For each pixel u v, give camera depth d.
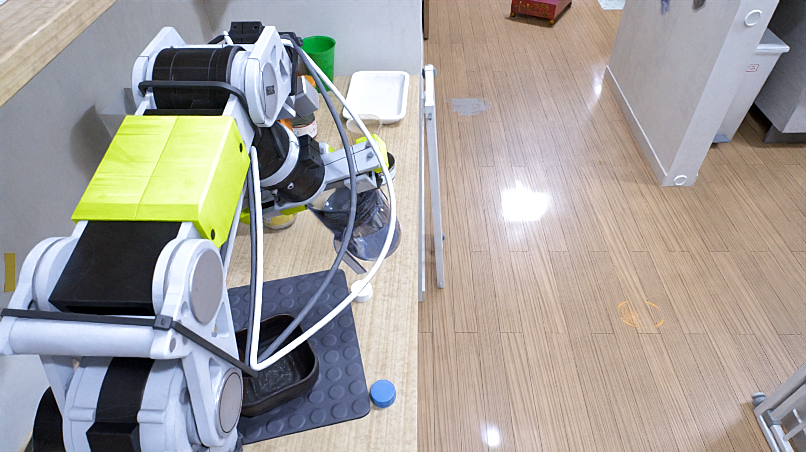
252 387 0.638
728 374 1.607
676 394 1.564
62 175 0.679
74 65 0.703
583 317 1.773
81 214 0.264
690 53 2.021
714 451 1.442
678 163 2.164
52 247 0.246
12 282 0.595
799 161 2.349
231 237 0.392
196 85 0.312
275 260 0.808
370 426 0.613
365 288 0.745
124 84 0.820
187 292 0.237
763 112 2.457
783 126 2.324
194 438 0.271
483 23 3.507
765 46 2.128
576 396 1.568
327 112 1.114
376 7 1.117
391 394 0.626
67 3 0.313
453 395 1.581
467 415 1.534
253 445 0.601
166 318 0.222
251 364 0.318
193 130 0.297
